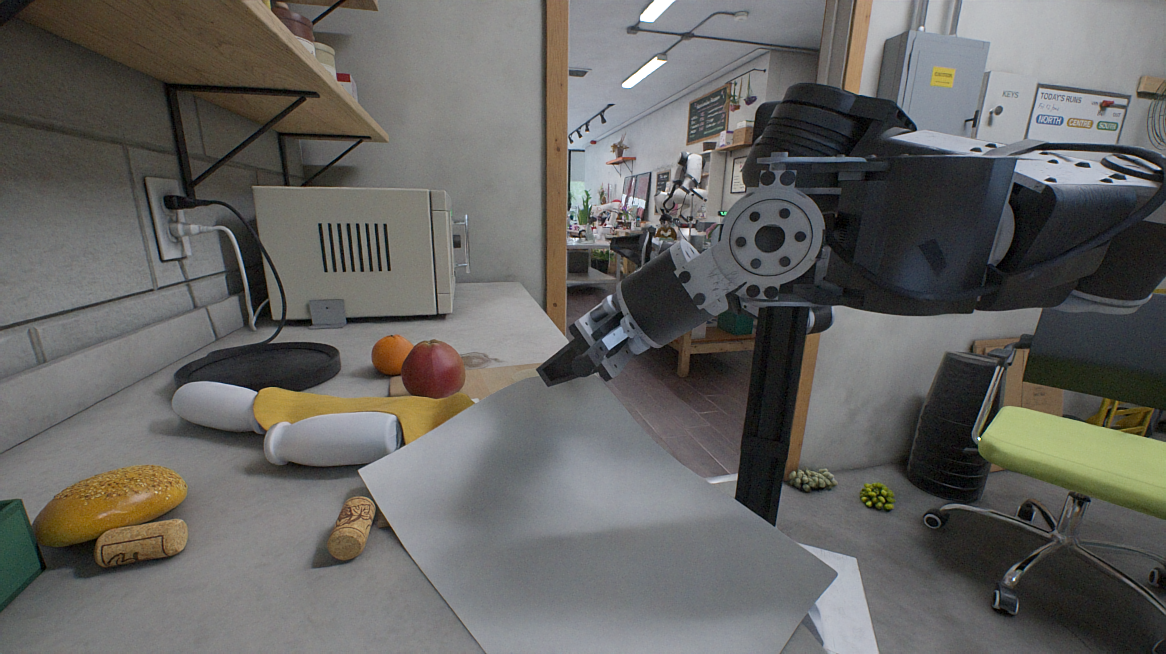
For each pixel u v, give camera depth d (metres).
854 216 0.263
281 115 0.708
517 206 1.402
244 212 0.894
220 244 0.800
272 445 0.367
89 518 0.265
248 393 0.433
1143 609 1.292
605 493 0.344
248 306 0.733
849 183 0.268
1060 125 1.786
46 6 0.407
